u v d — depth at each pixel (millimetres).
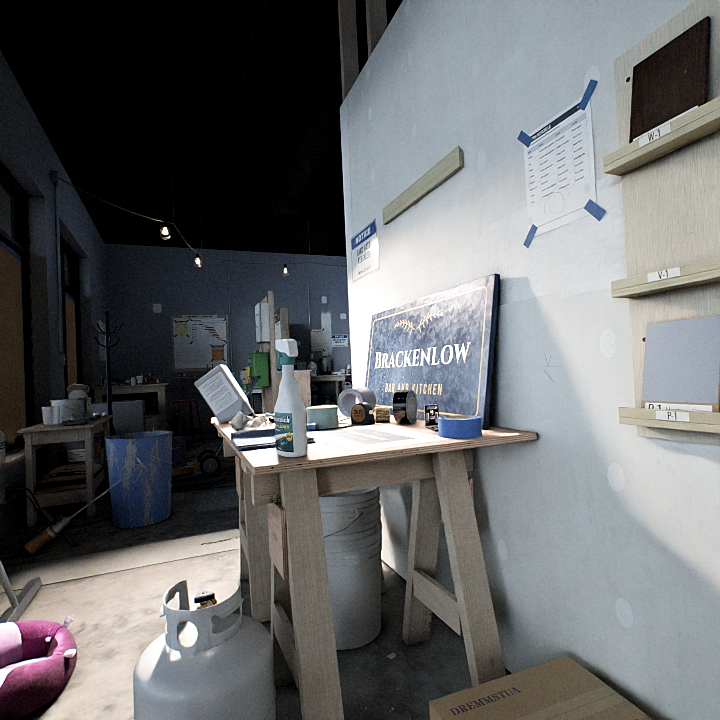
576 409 1105
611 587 1032
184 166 7672
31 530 2991
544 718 907
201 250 8294
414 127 1785
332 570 1533
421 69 1721
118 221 7800
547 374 1187
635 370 945
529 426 1256
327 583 1109
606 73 997
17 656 1511
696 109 772
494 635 1230
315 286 9087
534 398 1234
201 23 4615
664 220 879
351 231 2453
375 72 2101
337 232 9312
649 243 908
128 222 7858
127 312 7796
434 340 1596
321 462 978
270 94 5815
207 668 945
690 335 830
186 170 7826
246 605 1871
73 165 5468
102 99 5651
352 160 2405
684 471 873
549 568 1206
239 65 5111
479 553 1283
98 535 2828
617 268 989
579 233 1078
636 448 963
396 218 1957
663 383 863
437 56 1616
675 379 843
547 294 1178
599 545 1058
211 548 2512
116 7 4356
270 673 1033
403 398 1500
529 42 1205
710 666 842
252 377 4958
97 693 1381
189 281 8195
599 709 924
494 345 1382
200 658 964
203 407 8198
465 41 1462
